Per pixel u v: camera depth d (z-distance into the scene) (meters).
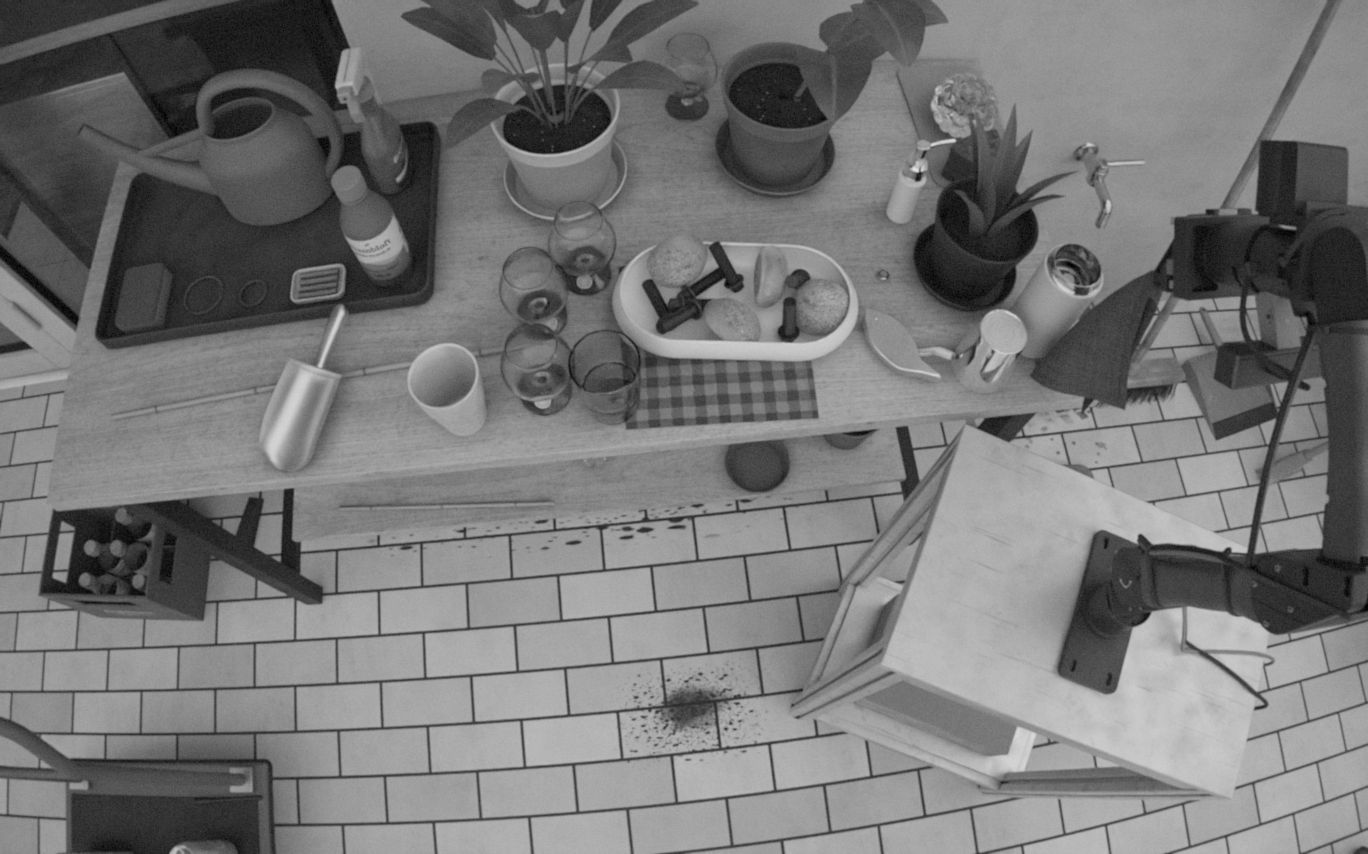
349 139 1.157
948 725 1.459
